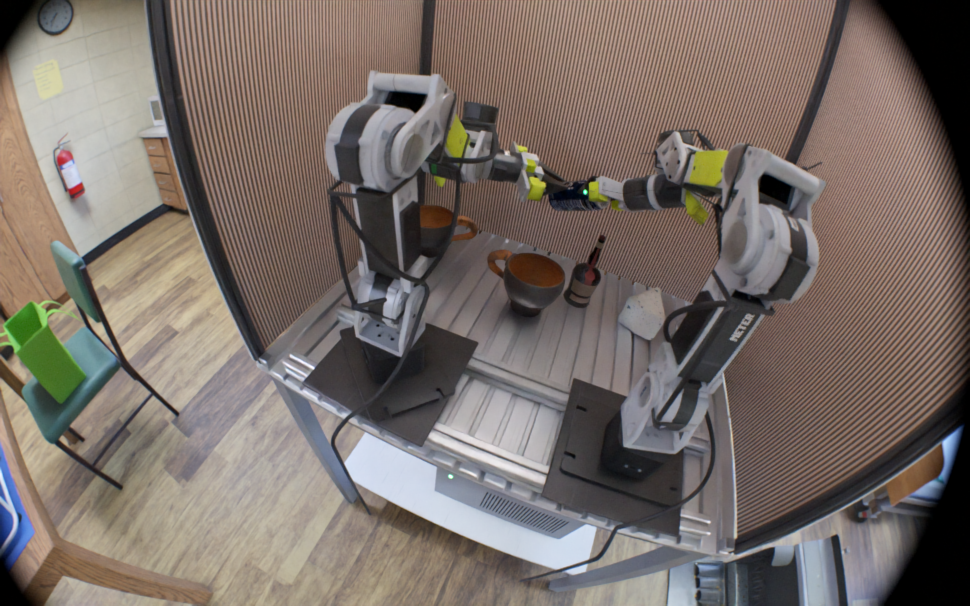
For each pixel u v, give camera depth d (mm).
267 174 435
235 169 380
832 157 334
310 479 1152
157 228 2398
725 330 267
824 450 256
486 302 701
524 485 418
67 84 1223
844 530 865
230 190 385
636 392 373
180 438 1158
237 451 1178
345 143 257
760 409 427
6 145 833
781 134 447
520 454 472
